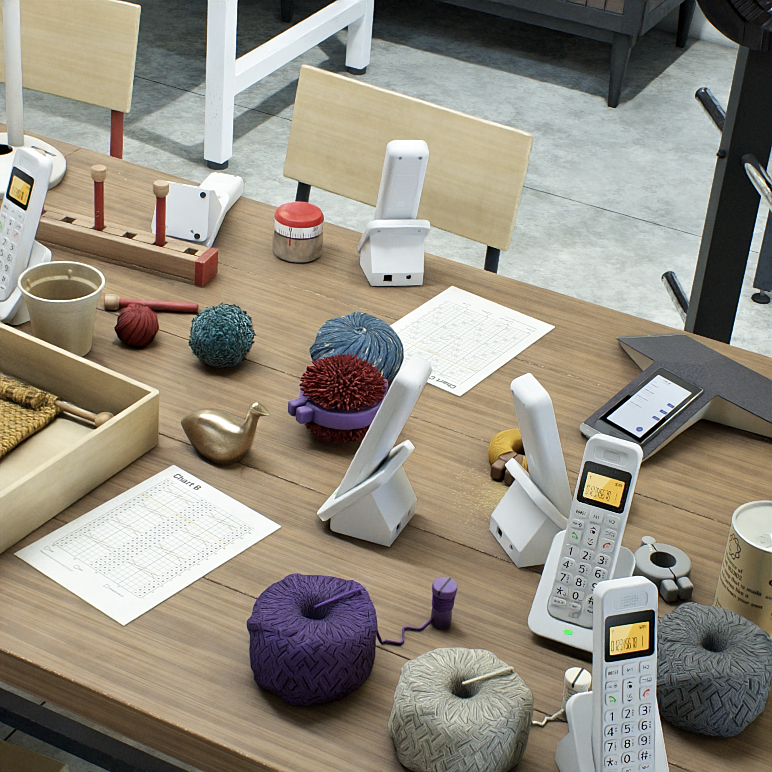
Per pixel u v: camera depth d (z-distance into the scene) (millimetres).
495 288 2150
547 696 1516
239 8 5063
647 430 1850
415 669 1428
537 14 4616
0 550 1619
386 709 1486
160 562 1631
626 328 2090
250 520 1698
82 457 1683
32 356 1841
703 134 4536
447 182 2442
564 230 3986
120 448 1736
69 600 1575
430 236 3905
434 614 1576
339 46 4867
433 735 1384
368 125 2483
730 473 1839
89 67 2725
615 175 4270
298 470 1780
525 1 4588
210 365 1932
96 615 1560
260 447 1810
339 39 4913
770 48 2648
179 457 1783
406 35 4984
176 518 1691
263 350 1978
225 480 1754
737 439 1898
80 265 1941
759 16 2585
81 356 1931
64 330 1897
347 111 2494
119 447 1734
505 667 1440
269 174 4115
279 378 1929
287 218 2138
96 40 2708
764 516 1592
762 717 1515
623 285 3778
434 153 2441
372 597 1614
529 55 4926
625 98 4707
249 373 1933
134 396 1780
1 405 1802
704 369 1911
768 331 3654
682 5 5013
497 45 4974
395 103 2453
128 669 1502
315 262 2171
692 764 1458
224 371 1933
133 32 2682
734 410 1892
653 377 1907
